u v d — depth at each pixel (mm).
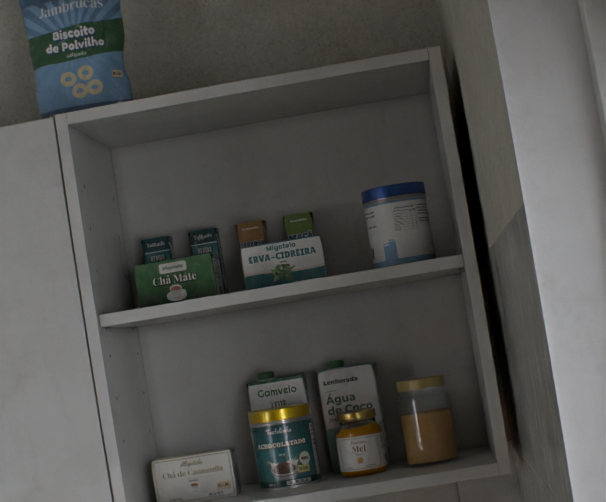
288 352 2429
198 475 2259
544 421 1553
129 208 2462
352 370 2351
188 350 2442
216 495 2256
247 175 2450
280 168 2446
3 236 2170
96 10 2351
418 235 2208
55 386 2152
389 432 2409
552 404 1404
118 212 2449
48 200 2167
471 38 1701
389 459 2353
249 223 2389
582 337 1339
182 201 2456
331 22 2485
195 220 2452
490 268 2181
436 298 2415
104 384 2147
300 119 2448
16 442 2152
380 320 2420
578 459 1333
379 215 2213
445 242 2418
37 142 2173
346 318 2424
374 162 2434
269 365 2430
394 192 2205
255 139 2452
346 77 2170
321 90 2246
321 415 2419
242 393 2431
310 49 2485
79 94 2330
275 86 2150
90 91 2331
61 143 2171
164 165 2461
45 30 2350
